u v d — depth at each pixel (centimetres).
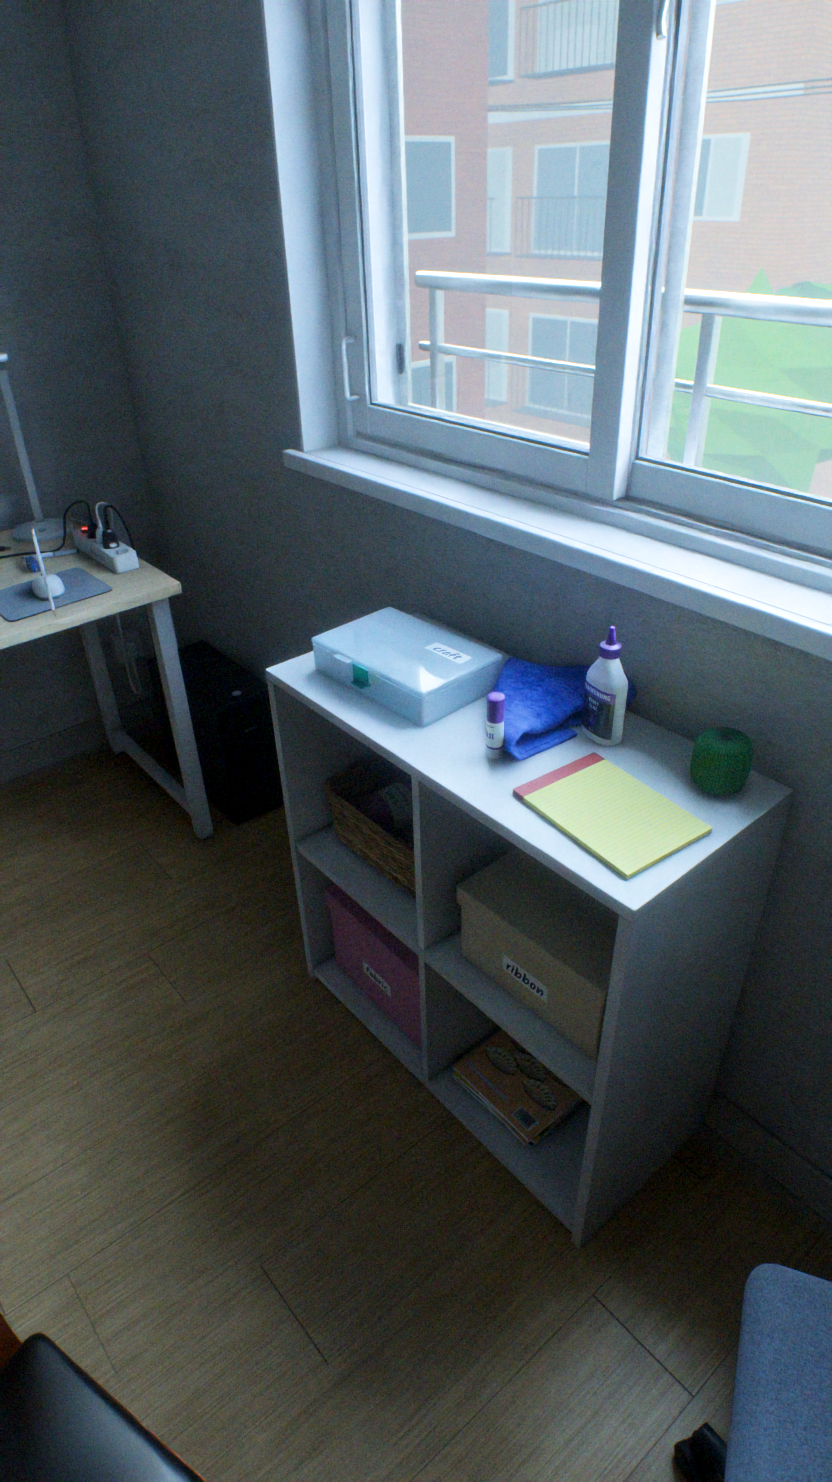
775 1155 143.3
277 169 149.5
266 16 137.3
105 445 233.7
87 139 198.3
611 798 111.9
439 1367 123.4
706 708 121.7
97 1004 182.6
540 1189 141.9
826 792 111.5
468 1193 145.8
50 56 188.5
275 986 185.7
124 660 259.8
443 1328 127.9
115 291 216.2
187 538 237.7
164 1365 124.3
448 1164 150.3
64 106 194.4
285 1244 139.2
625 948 99.3
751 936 127.1
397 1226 141.3
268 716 222.9
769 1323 87.8
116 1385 122.0
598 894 99.5
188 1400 120.3
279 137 147.0
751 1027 138.2
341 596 186.4
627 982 102.8
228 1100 162.3
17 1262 137.2
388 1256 137.2
